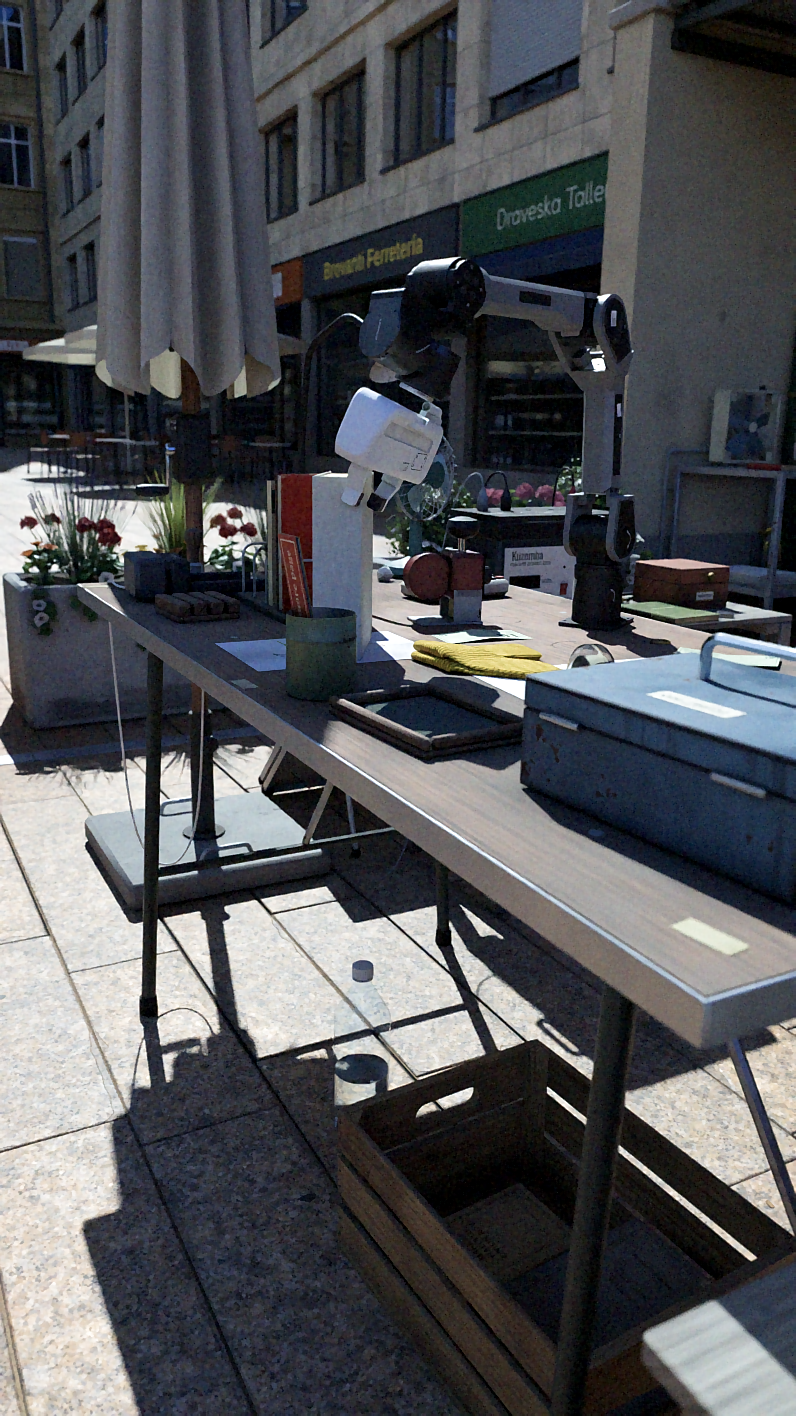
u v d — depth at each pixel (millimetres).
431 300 1144
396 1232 1191
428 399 1163
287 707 1025
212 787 2483
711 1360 452
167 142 2026
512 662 1197
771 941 569
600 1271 751
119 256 2087
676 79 4623
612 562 1459
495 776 832
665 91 4611
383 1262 1231
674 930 580
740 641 745
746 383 5211
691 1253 1222
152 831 1774
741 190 4924
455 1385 1116
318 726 962
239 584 1654
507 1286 1131
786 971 538
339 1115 1285
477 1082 1385
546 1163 1448
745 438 5098
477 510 2293
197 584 1627
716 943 565
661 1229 1262
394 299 1090
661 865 667
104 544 3528
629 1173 1300
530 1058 1421
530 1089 1433
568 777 757
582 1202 738
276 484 1441
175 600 1474
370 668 1198
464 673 1183
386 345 1089
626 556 1451
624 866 664
